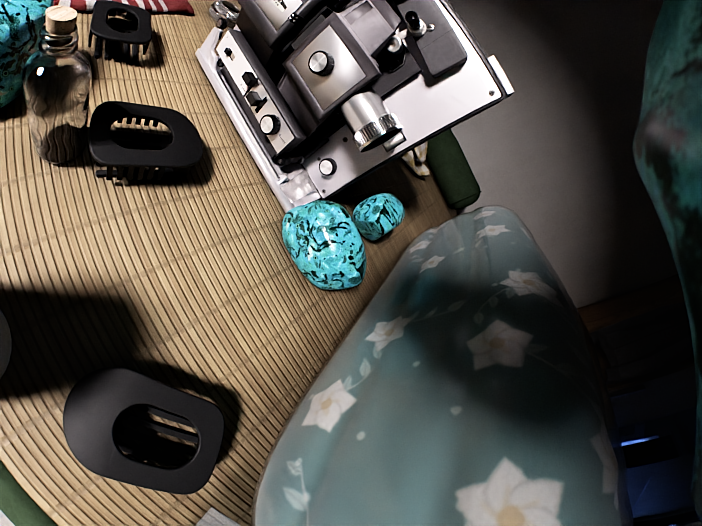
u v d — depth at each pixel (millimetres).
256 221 220
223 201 197
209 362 146
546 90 798
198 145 166
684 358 363
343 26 148
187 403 105
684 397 371
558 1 567
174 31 185
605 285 924
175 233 155
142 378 92
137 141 140
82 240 101
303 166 292
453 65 164
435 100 195
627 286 850
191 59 200
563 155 870
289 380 190
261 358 179
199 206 177
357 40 152
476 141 1069
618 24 460
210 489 106
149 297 129
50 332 74
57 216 90
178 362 130
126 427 89
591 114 724
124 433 85
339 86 176
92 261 104
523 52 776
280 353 194
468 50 160
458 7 816
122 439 84
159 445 96
